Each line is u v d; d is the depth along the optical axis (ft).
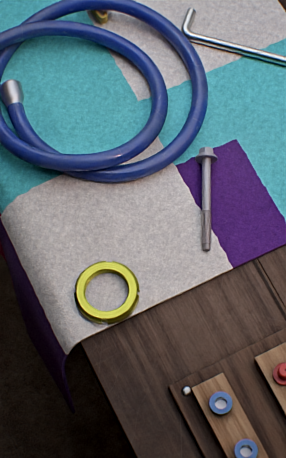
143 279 3.148
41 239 3.204
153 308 3.121
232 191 3.259
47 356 3.458
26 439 5.570
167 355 3.059
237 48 3.444
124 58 3.472
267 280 3.143
